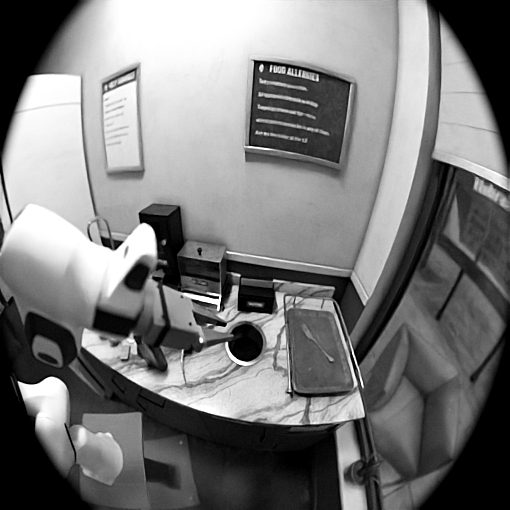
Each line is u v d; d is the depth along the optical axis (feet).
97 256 0.434
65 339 0.325
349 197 2.212
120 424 1.351
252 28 1.417
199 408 1.441
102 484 0.659
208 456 2.697
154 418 2.834
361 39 1.258
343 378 1.734
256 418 1.437
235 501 1.995
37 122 0.892
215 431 2.159
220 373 1.786
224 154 2.155
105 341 1.702
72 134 1.723
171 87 1.779
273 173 2.208
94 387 2.446
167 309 0.696
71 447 0.453
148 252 0.489
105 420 1.289
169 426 3.021
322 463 2.204
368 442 1.658
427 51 0.701
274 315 2.566
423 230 1.448
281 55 1.550
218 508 1.827
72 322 0.353
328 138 1.910
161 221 2.160
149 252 0.493
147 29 1.346
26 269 0.189
